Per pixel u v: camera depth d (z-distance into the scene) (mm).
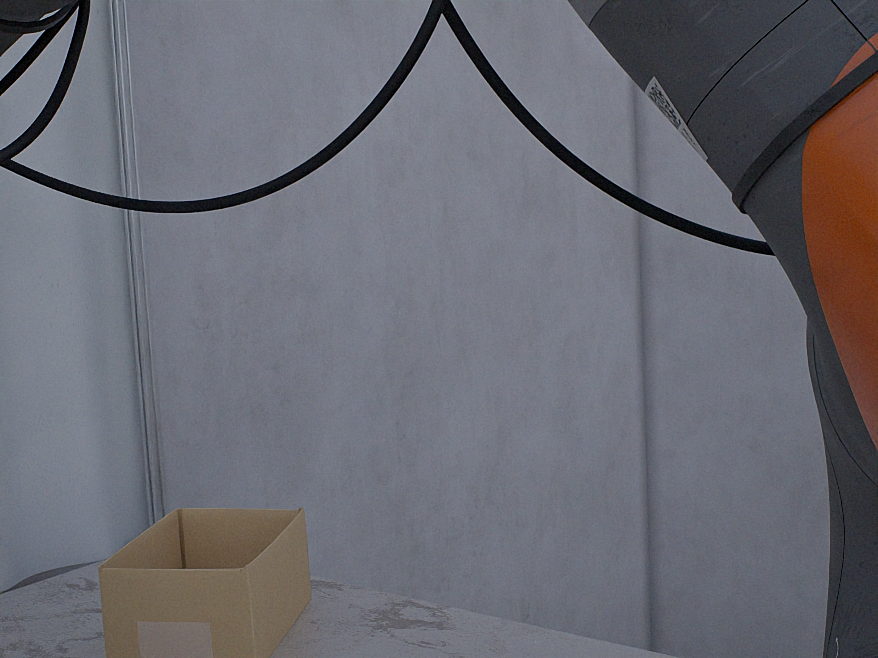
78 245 1456
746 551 2806
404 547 2206
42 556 1446
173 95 1743
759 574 2791
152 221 1720
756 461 2761
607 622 2828
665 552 2953
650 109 2828
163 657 1108
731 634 2859
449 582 2321
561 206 2604
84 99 1467
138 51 1689
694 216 2788
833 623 494
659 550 2964
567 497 2663
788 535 2731
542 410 2568
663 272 2860
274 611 1156
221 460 1841
